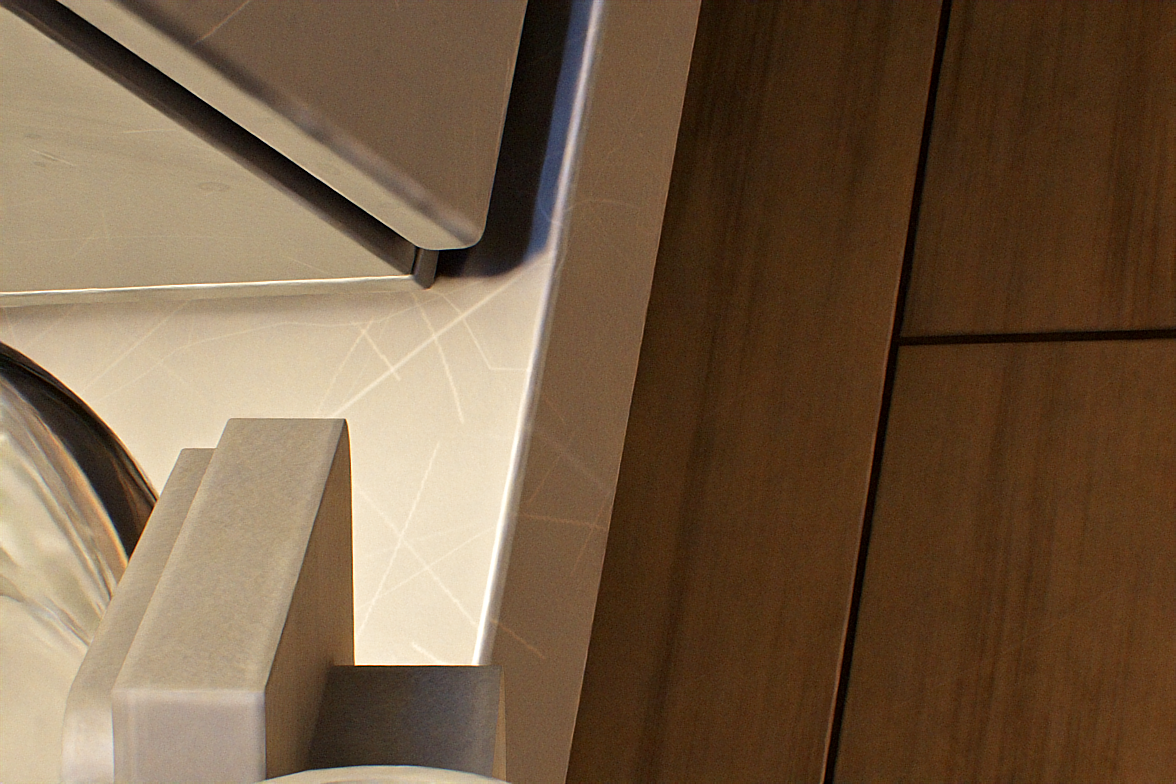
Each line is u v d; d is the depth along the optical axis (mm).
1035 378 1293
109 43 396
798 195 1378
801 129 1388
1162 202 1290
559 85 460
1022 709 1249
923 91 1363
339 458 144
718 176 1401
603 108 460
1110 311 1286
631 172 466
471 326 454
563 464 451
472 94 436
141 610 125
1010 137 1335
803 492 1329
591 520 456
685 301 1389
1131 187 1299
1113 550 1252
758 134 1398
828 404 1337
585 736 1343
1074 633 1249
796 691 1301
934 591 1285
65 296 480
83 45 392
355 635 446
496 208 458
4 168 433
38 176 434
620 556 1363
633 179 466
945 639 1275
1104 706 1233
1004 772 1245
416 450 451
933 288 1330
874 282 1345
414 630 442
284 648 119
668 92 475
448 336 455
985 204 1330
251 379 470
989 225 1326
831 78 1389
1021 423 1290
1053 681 1247
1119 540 1252
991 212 1328
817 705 1294
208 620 119
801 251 1368
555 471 449
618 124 463
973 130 1345
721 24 1427
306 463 140
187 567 126
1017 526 1276
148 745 112
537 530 445
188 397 475
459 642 437
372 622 446
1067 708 1240
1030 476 1280
